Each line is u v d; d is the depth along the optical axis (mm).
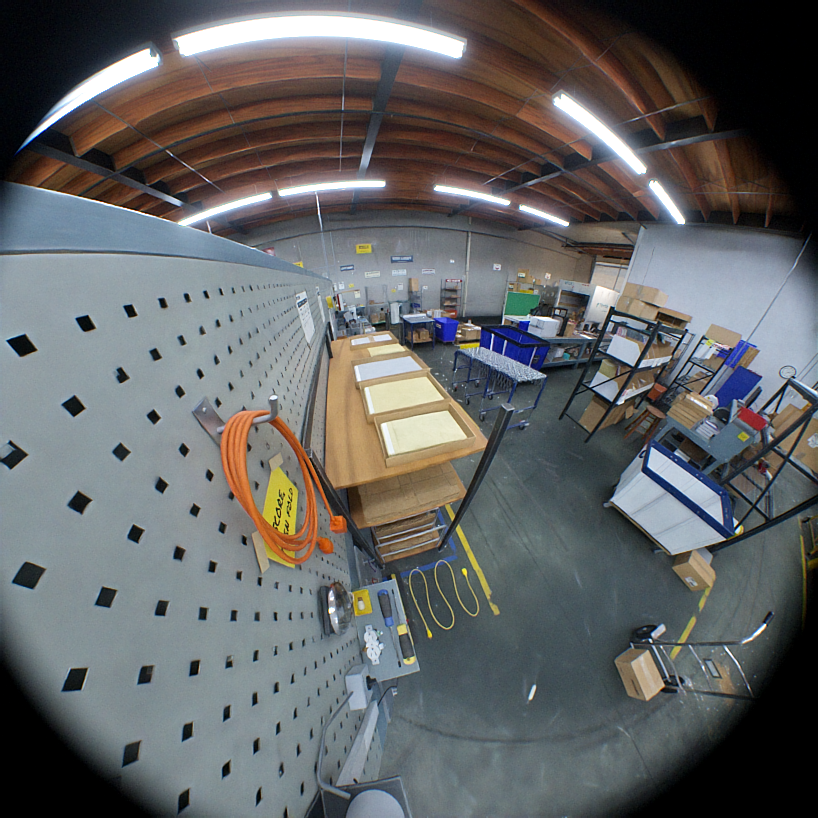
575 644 758
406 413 730
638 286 1149
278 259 424
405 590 1286
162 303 162
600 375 1896
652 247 2644
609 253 5780
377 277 6852
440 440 619
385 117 1465
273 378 349
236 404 215
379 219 5323
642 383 1862
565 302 7296
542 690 607
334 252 5859
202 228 3188
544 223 5109
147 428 90
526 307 5442
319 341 1028
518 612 1038
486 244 6669
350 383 1009
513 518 1644
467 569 1363
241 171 1793
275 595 178
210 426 158
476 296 8232
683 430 1276
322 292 1580
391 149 2143
